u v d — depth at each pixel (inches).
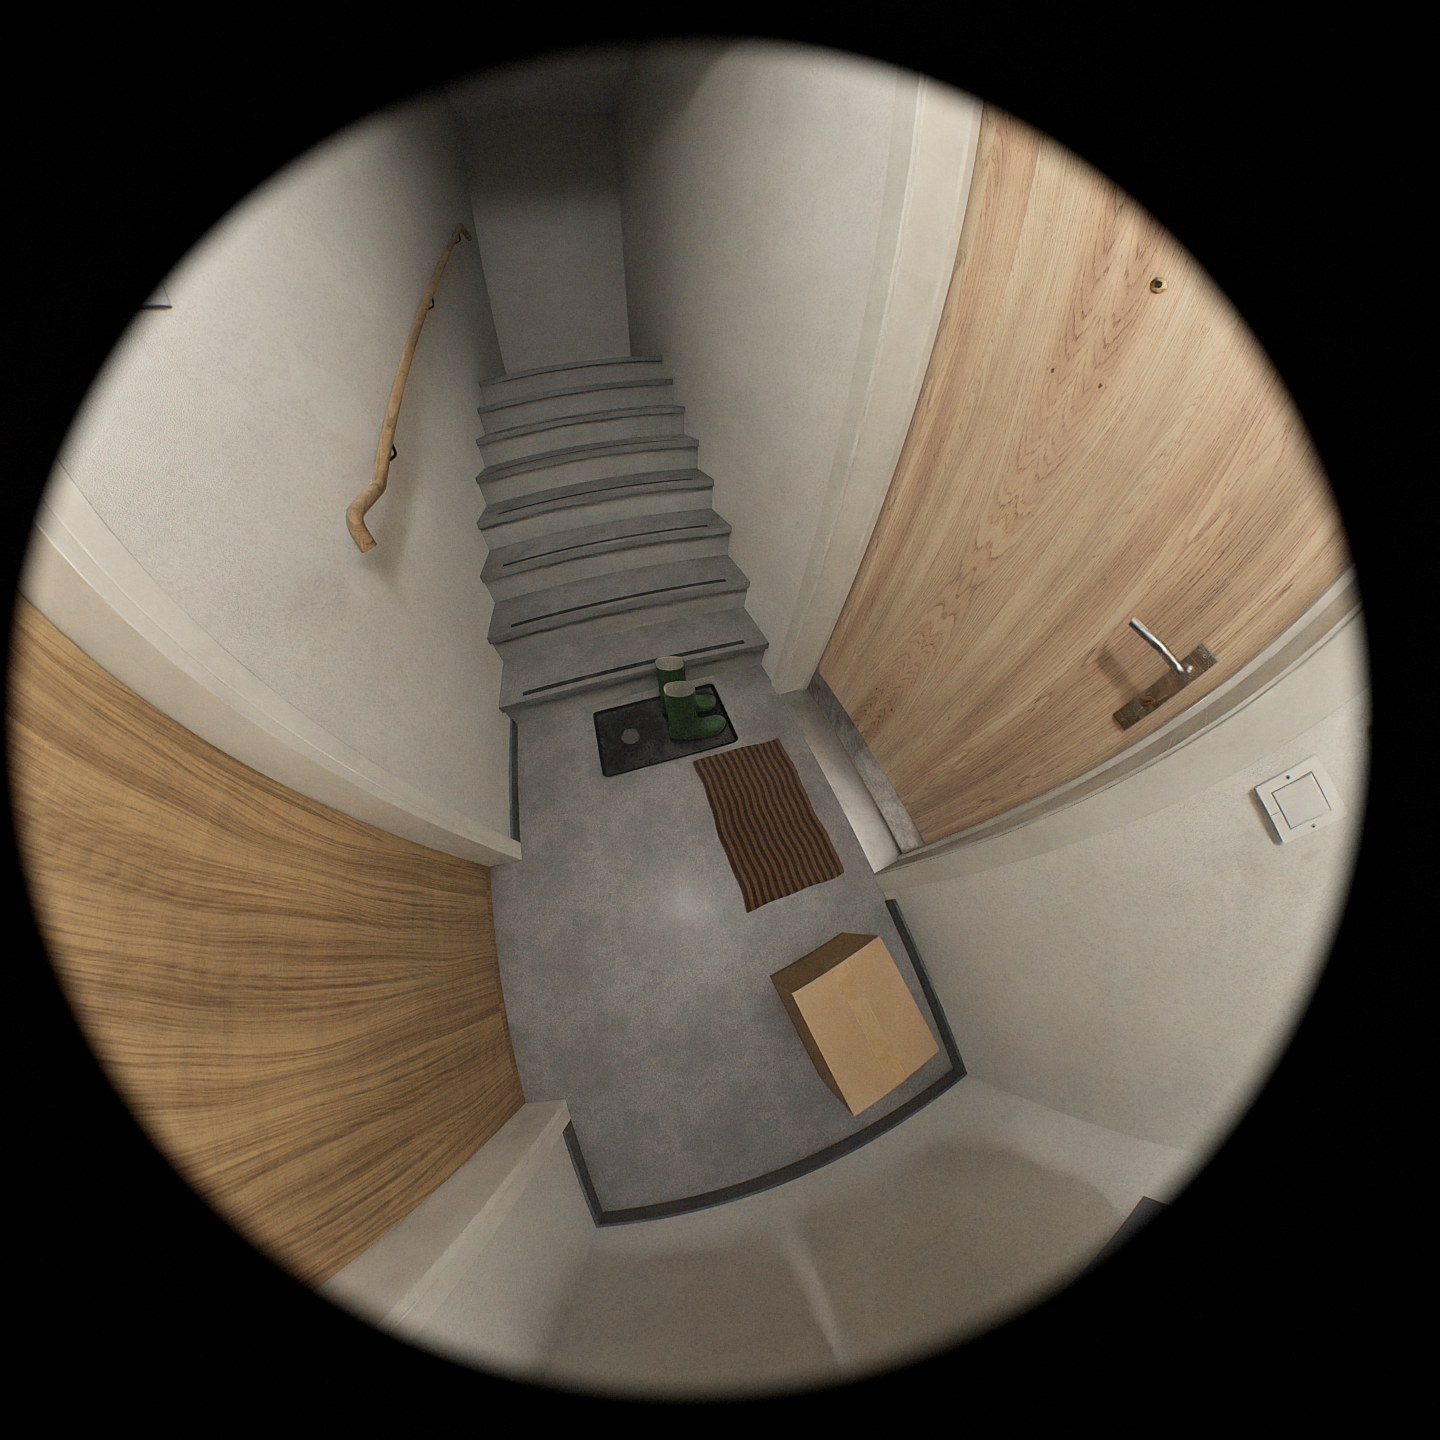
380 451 18.58
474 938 30.25
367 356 15.08
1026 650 19.23
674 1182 17.43
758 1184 16.39
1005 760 23.18
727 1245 9.41
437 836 27.18
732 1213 13.24
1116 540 9.92
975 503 19.28
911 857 35.67
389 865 22.04
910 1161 12.90
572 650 55.99
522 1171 11.86
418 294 19.48
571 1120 21.73
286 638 12.39
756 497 45.01
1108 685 13.02
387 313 15.30
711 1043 28.22
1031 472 13.65
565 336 71.35
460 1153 11.39
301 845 13.72
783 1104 23.19
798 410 28.42
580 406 58.26
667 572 58.70
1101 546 11.05
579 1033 28.47
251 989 6.30
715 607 61.08
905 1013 22.07
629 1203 15.38
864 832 43.04
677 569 59.35
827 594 40.15
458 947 26.86
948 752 30.24
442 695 32.43
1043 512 14.15
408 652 26.83
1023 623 18.89
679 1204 15.17
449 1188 7.83
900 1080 18.04
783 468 35.87
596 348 78.22
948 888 26.21
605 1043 27.96
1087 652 14.17
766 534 46.17
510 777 46.23
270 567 10.75
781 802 46.24
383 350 17.12
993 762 24.57
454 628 37.84
